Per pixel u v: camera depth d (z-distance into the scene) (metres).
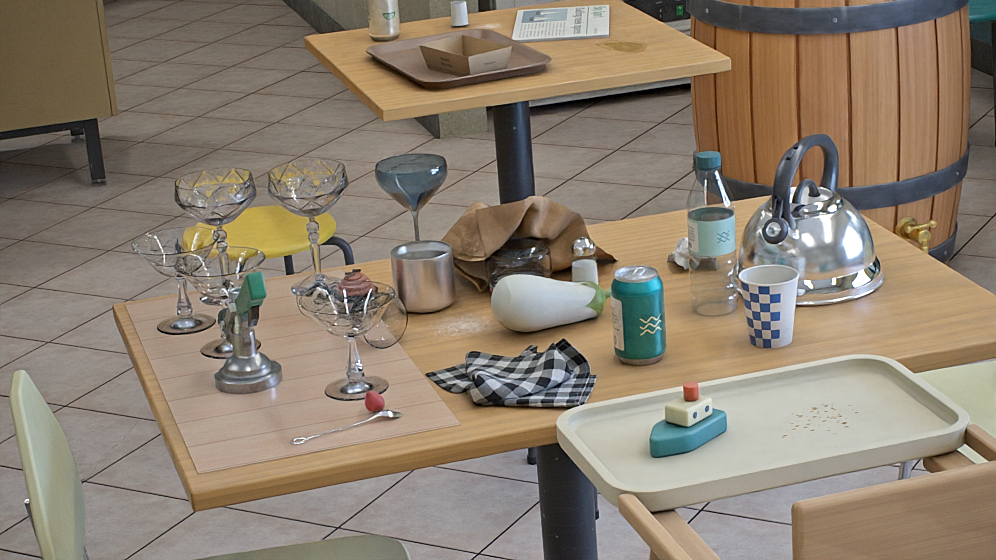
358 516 4.078
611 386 2.645
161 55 7.906
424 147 6.476
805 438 2.420
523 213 2.942
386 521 4.048
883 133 4.768
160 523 4.111
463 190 6.028
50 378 4.878
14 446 4.519
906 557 2.027
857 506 1.992
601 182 6.011
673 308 2.888
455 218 5.790
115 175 6.428
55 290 5.466
